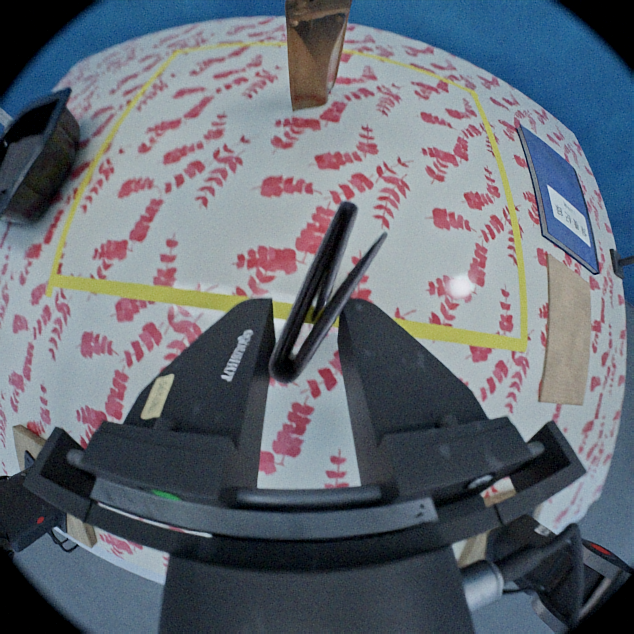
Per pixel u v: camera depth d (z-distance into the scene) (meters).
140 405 0.050
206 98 0.210
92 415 0.164
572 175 0.272
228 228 0.199
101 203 0.184
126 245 0.185
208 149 0.204
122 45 0.206
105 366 0.172
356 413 0.070
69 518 0.125
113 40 0.213
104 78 0.194
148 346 0.181
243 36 0.232
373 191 0.219
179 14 0.221
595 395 0.244
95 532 0.142
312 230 0.207
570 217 0.250
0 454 0.120
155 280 0.187
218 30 0.230
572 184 0.267
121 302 0.180
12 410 0.139
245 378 0.063
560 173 0.263
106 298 0.178
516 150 0.265
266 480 0.182
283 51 0.234
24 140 0.110
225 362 0.067
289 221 0.206
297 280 0.202
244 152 0.208
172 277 0.189
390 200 0.220
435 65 0.272
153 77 0.205
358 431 0.066
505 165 0.254
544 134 0.296
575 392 0.231
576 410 0.234
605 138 0.315
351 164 0.219
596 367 0.248
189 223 0.195
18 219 0.130
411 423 0.053
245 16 0.275
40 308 0.163
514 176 0.254
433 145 0.238
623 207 0.514
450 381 0.065
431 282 0.216
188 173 0.199
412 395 0.060
